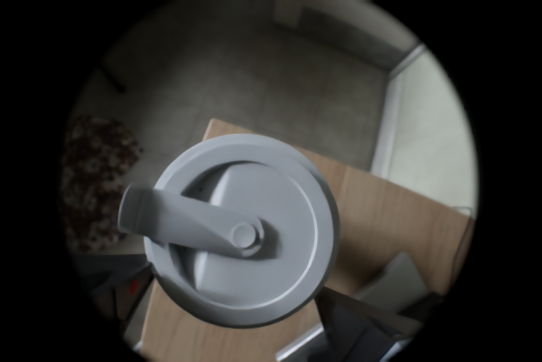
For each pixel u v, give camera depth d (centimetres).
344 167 23.8
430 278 23.8
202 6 103.1
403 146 83.8
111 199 88.7
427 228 24.3
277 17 100.6
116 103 93.1
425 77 76.8
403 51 92.3
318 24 97.2
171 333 20.0
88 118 90.2
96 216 87.1
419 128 75.7
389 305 21.4
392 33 84.4
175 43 99.2
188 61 99.0
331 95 105.2
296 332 21.4
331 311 8.6
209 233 7.5
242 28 103.9
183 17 101.2
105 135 90.9
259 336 21.0
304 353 20.0
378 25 83.6
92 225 86.3
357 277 22.7
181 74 98.0
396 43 89.5
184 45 99.6
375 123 106.5
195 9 102.5
